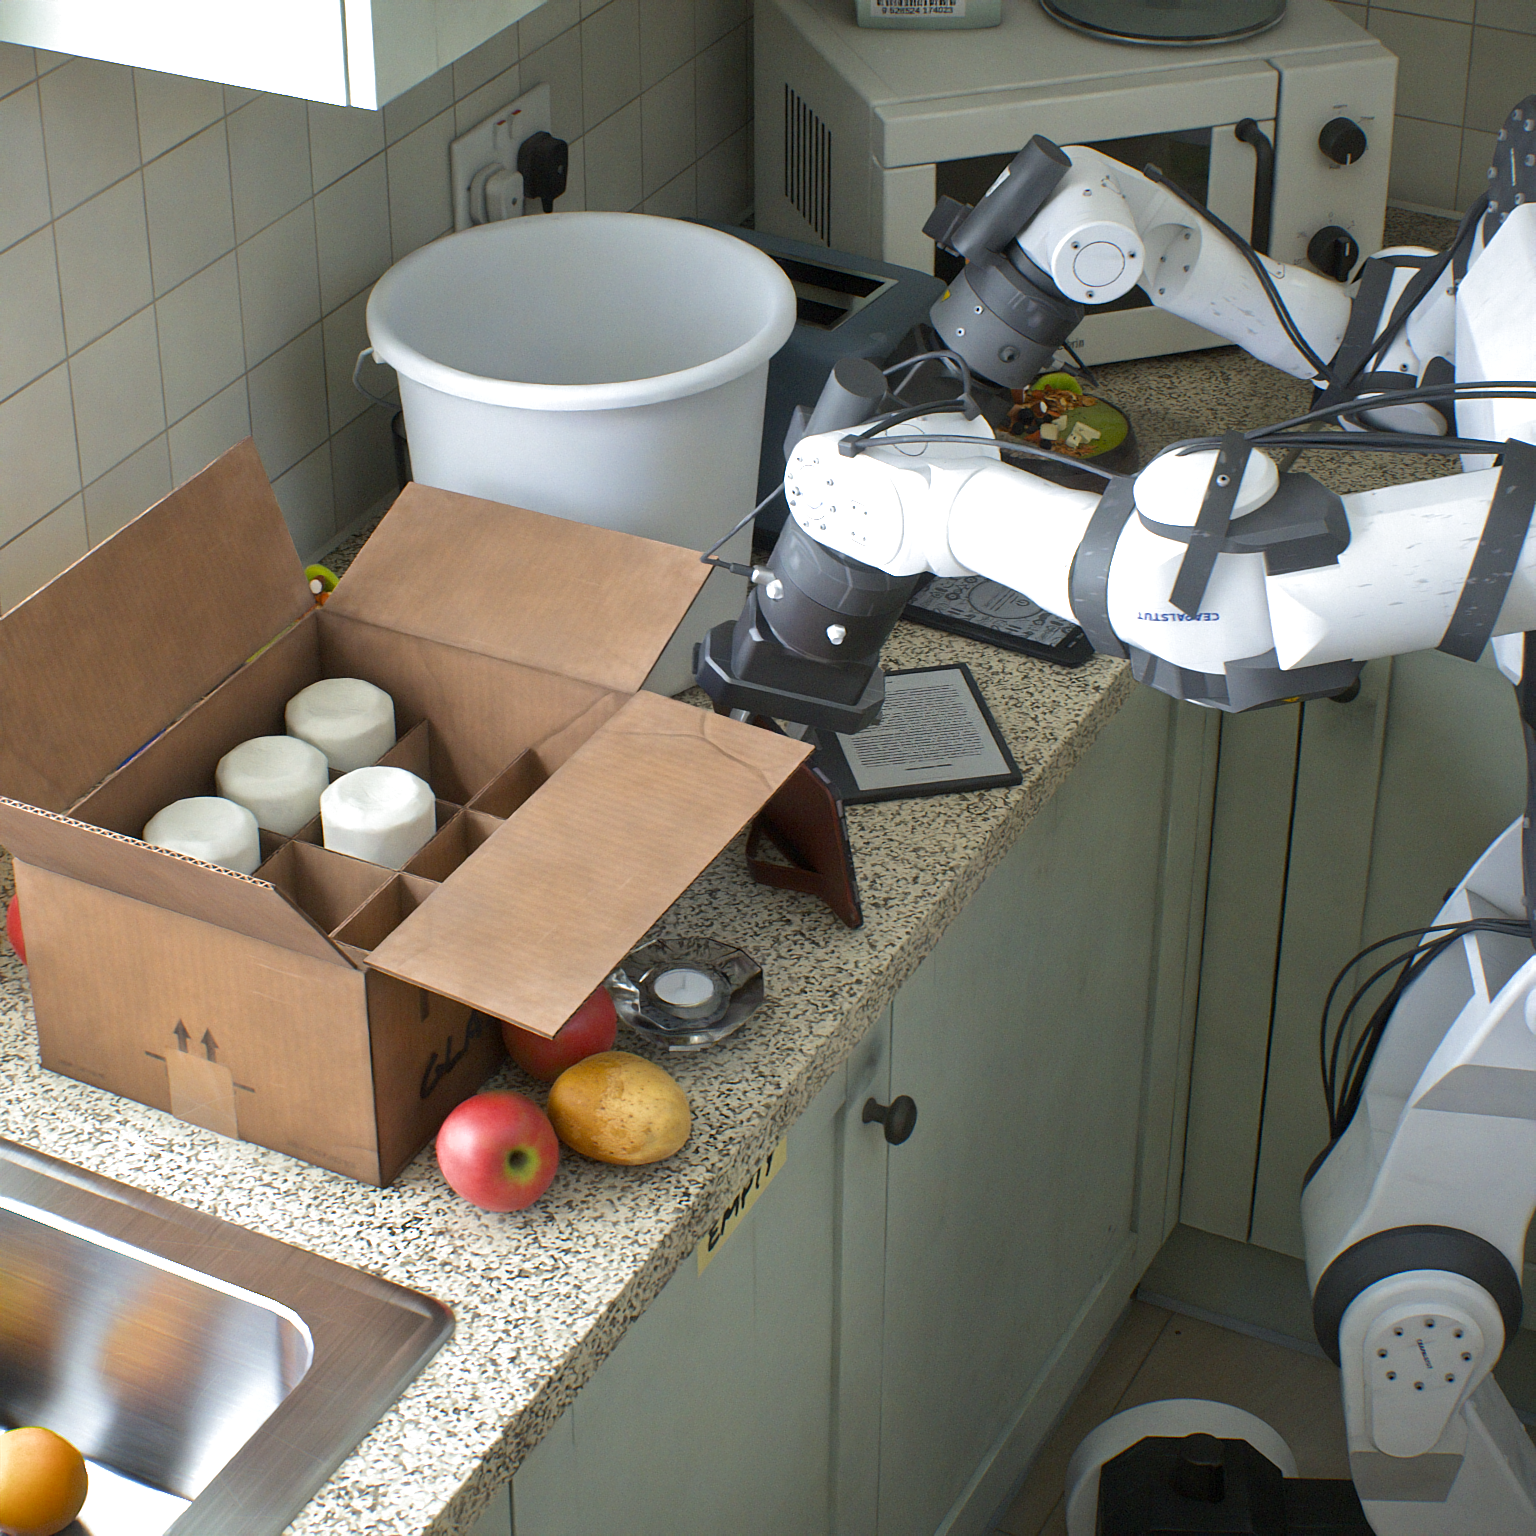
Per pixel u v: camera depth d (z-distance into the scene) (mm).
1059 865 2553
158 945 1989
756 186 3068
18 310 2228
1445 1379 2295
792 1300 2258
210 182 2390
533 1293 1917
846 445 1988
